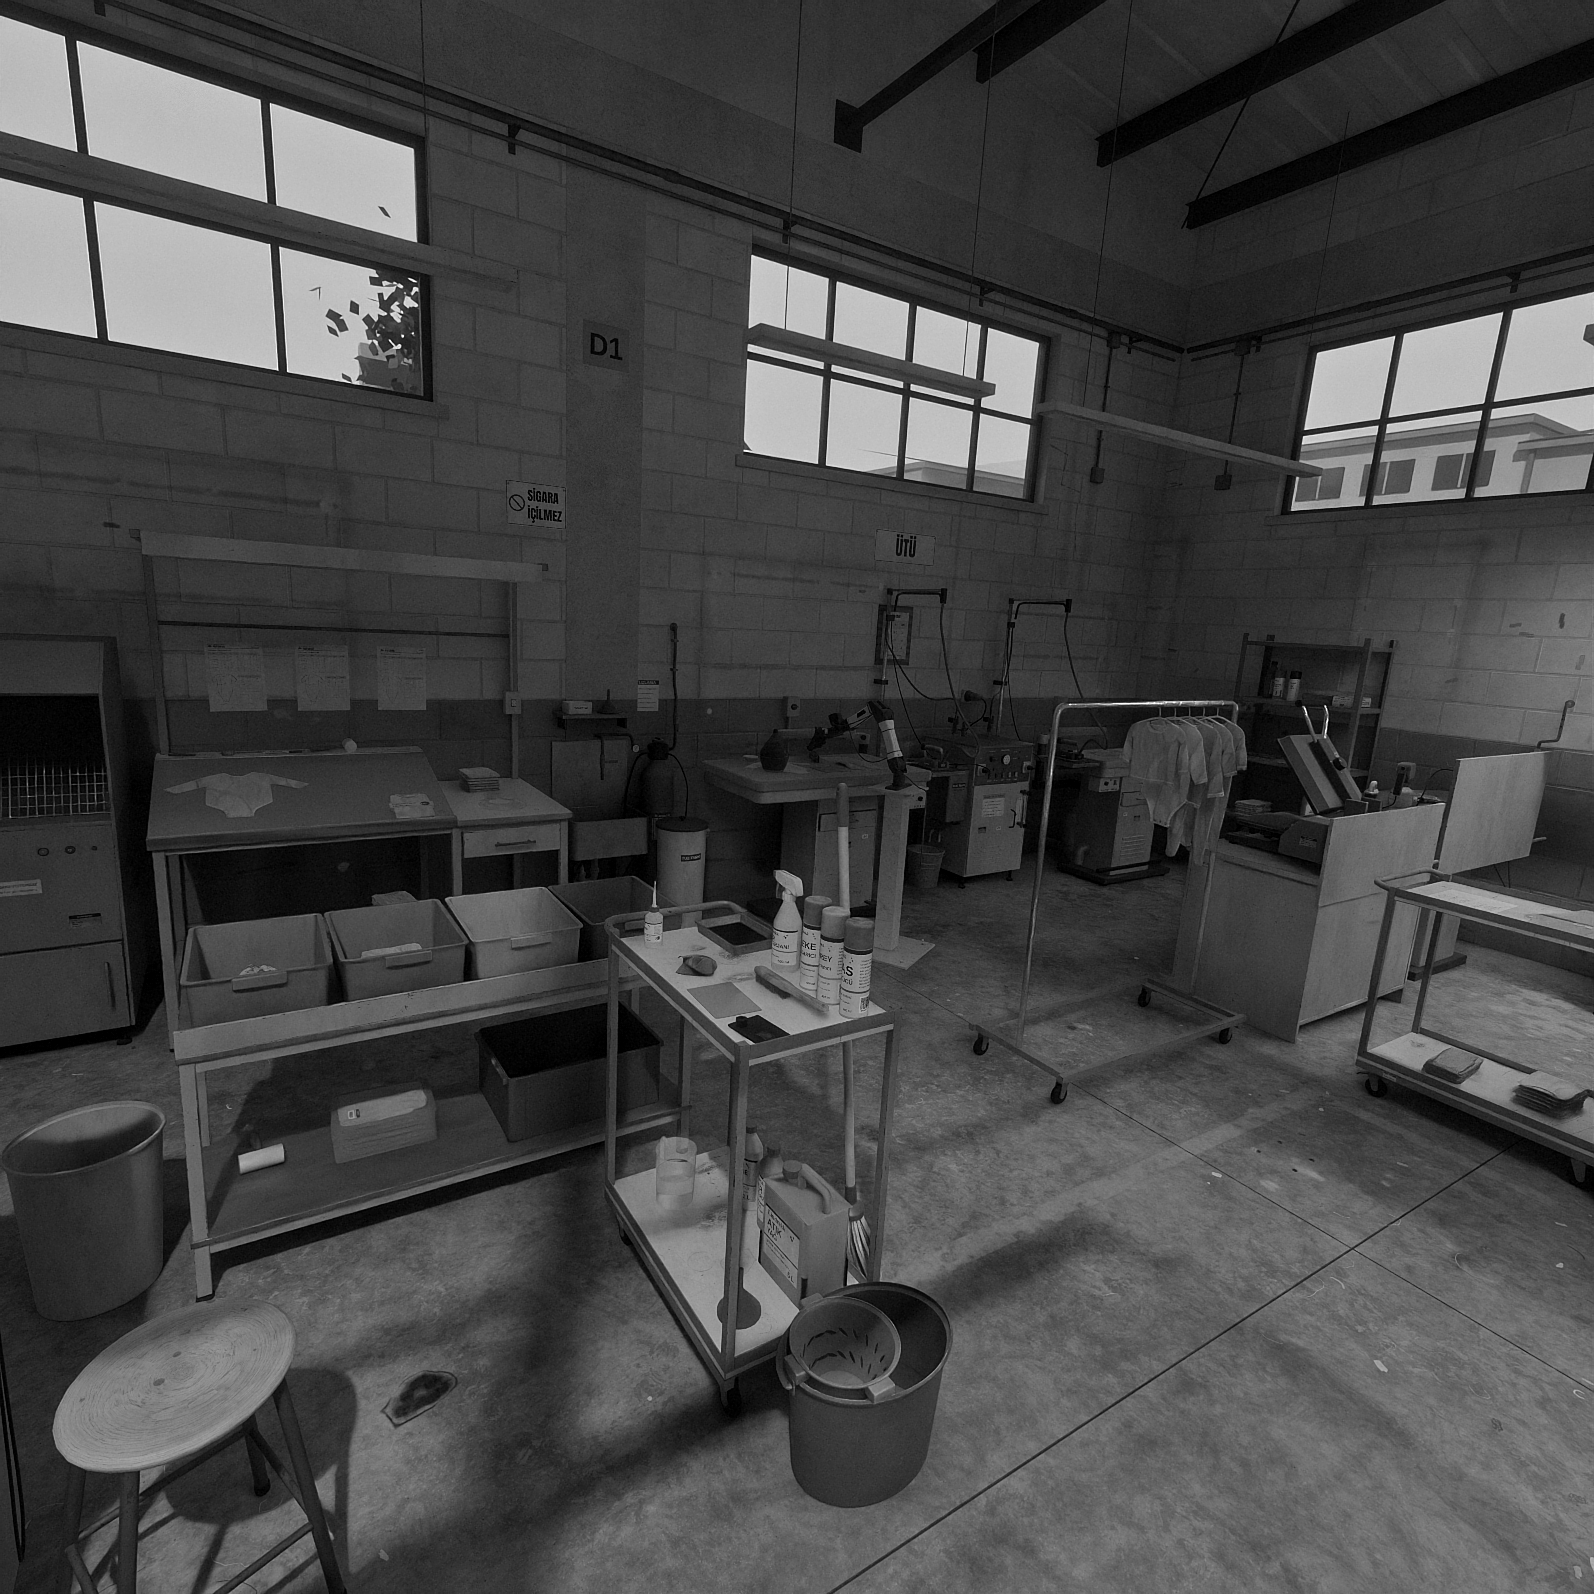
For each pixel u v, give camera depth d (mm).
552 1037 2911
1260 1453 1886
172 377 3514
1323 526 5834
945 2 4834
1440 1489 1834
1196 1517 1742
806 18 4589
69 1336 2014
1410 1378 2104
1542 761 4692
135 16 3267
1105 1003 4109
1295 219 5880
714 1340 1902
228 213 2628
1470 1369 2142
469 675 4330
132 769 3691
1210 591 6521
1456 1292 2394
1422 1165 2969
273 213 2660
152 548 3130
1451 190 5154
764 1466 1790
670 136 4336
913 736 5939
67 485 3412
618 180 4251
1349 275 5618
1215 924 4080
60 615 3474
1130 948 4850
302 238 2753
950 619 5911
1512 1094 3178
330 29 3564
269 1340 1451
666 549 4744
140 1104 2233
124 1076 3064
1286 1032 3833
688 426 4677
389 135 3810
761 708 5259
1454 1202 2782
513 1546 1616
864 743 5554
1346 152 5465
